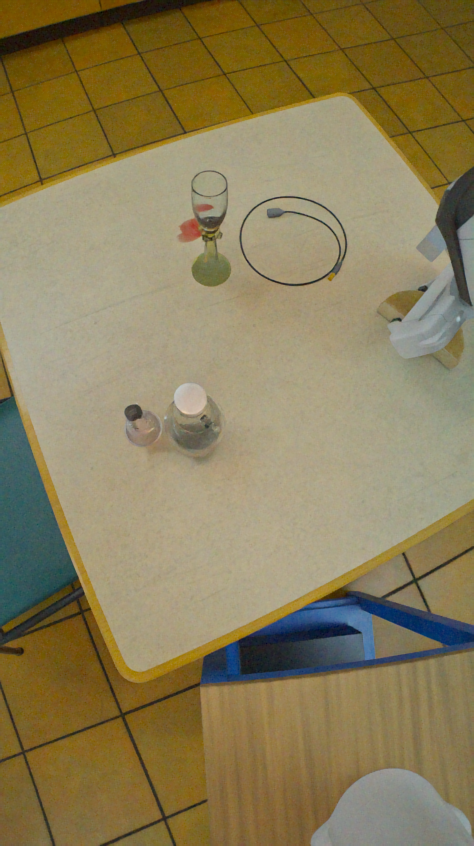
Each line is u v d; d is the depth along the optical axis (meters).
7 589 0.802
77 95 1.749
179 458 0.572
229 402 0.593
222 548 0.543
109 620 0.517
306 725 0.471
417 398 0.600
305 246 0.661
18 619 1.197
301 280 0.645
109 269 0.644
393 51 1.880
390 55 1.871
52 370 0.600
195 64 1.813
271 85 1.780
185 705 1.148
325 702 0.478
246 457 0.574
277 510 0.557
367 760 0.460
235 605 0.526
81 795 1.073
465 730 0.469
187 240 0.659
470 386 0.607
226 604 0.526
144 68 1.802
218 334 0.619
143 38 1.864
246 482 0.565
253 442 0.579
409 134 1.722
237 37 1.876
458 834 0.382
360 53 1.867
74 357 0.606
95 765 1.096
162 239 0.660
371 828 0.392
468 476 0.572
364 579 1.248
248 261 0.648
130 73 1.791
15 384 0.595
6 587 0.803
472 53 1.899
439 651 0.522
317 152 0.717
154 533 0.547
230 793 0.449
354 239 0.668
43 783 1.078
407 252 0.665
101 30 1.880
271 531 0.550
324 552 0.544
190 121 1.705
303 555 0.543
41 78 1.782
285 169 0.704
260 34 1.887
